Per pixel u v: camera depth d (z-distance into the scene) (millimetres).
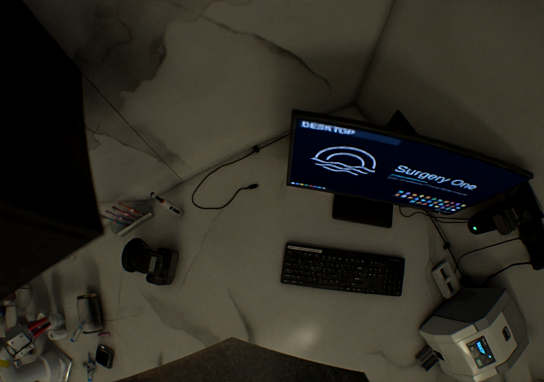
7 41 149
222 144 838
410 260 812
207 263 847
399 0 487
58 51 273
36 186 170
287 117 876
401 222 851
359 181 638
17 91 165
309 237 855
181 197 917
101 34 310
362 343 746
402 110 749
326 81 769
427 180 537
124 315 805
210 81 555
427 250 817
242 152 952
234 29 445
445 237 821
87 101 413
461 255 763
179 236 877
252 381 1543
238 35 464
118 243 881
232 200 904
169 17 353
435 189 571
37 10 203
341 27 555
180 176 887
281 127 922
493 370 484
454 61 459
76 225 213
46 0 200
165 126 618
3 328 782
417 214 855
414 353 719
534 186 391
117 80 415
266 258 843
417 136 403
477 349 520
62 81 270
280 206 889
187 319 797
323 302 793
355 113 984
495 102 410
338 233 853
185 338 778
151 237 881
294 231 863
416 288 783
